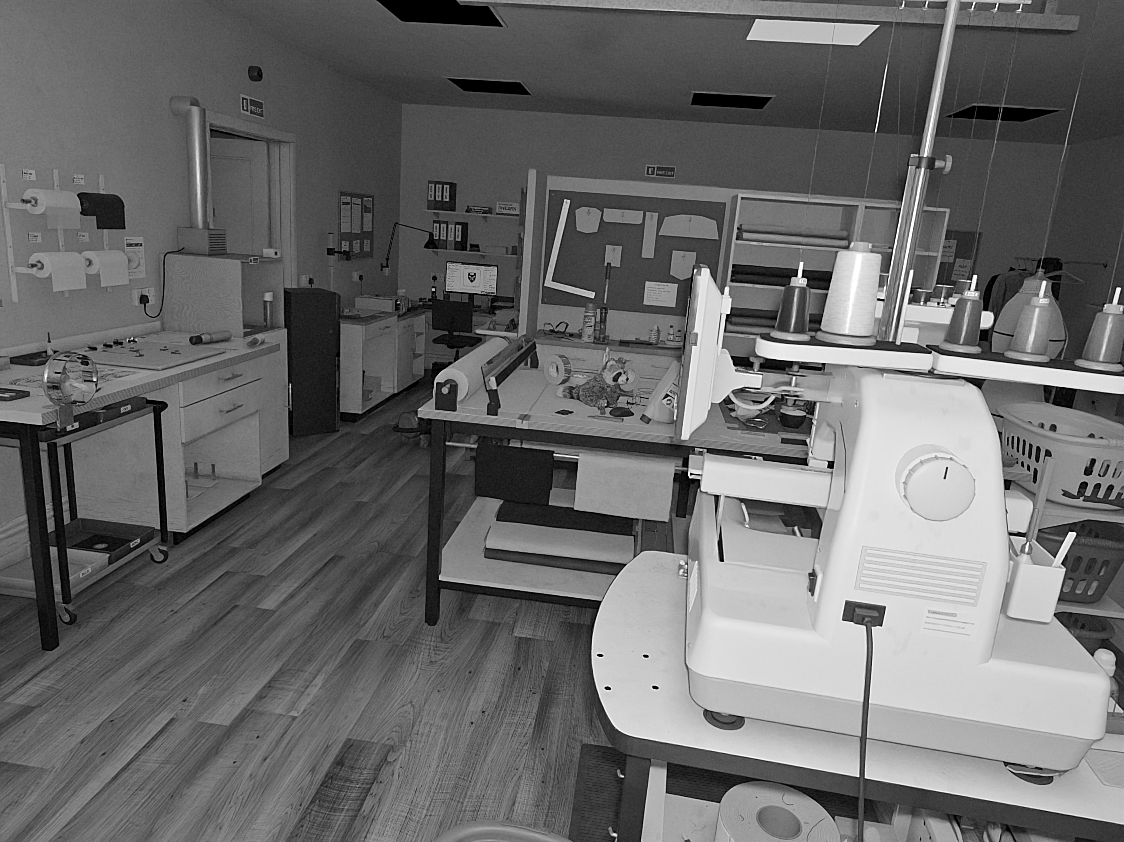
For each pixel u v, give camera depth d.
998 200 7.238
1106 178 6.425
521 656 2.955
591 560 3.194
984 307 7.294
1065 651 0.954
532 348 3.692
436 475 2.955
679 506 3.887
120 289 3.874
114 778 2.182
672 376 2.866
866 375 0.997
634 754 0.993
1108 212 6.346
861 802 0.945
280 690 2.635
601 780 2.318
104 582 3.267
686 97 6.128
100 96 3.599
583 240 5.256
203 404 3.628
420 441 5.477
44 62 3.258
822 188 7.406
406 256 8.076
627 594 1.373
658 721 1.023
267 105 5.112
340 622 3.097
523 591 3.040
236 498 4.062
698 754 0.976
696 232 5.122
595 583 3.104
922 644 0.924
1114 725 1.070
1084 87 4.720
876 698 0.951
